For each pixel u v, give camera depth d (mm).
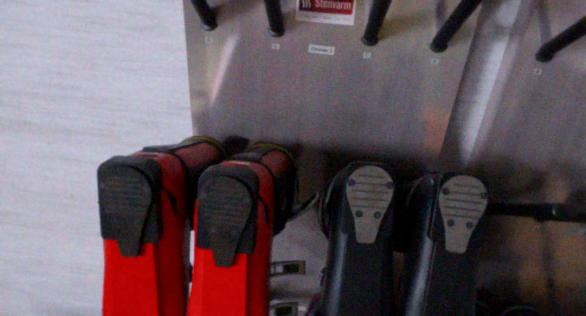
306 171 865
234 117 812
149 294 504
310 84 766
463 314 544
